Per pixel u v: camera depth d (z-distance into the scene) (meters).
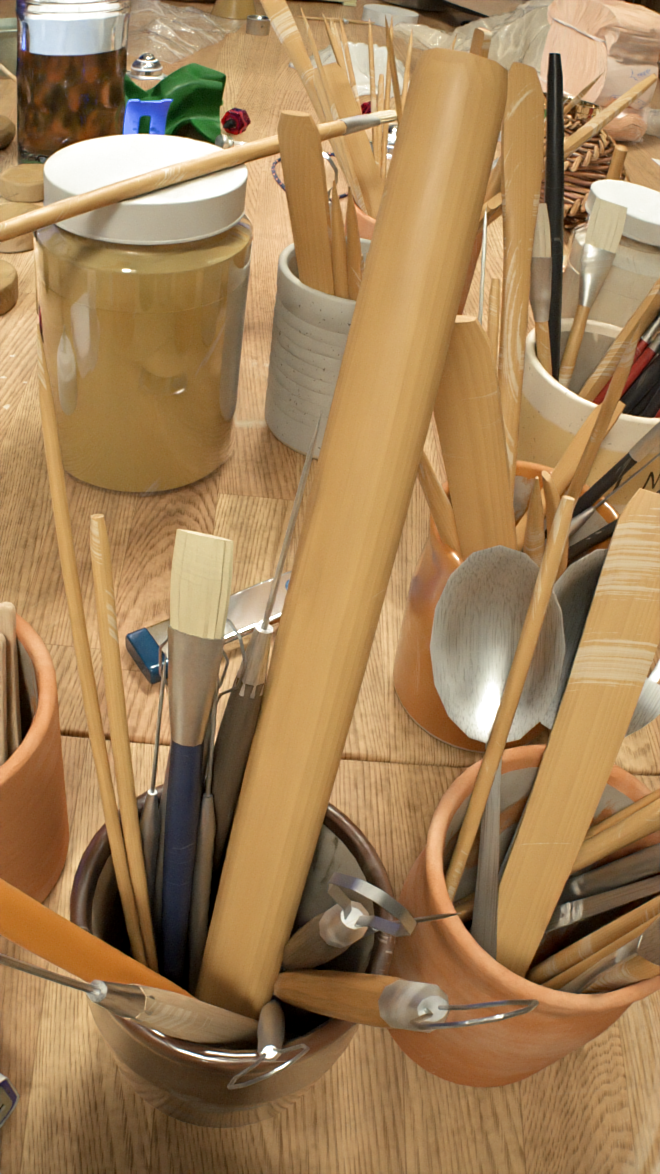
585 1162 0.288
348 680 0.235
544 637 0.267
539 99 0.361
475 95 0.196
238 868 0.252
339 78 0.567
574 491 0.294
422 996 0.143
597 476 0.428
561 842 0.280
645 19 1.036
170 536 0.495
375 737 0.418
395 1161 0.285
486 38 0.512
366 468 0.219
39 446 0.536
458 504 0.331
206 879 0.265
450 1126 0.296
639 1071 0.315
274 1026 0.214
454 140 0.199
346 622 0.230
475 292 0.751
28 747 0.274
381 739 0.417
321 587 0.229
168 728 0.407
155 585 0.468
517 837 0.285
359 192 0.597
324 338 0.495
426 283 0.208
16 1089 0.287
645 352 0.455
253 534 0.504
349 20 1.546
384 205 0.209
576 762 0.274
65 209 0.368
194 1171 0.275
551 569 0.244
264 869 0.250
